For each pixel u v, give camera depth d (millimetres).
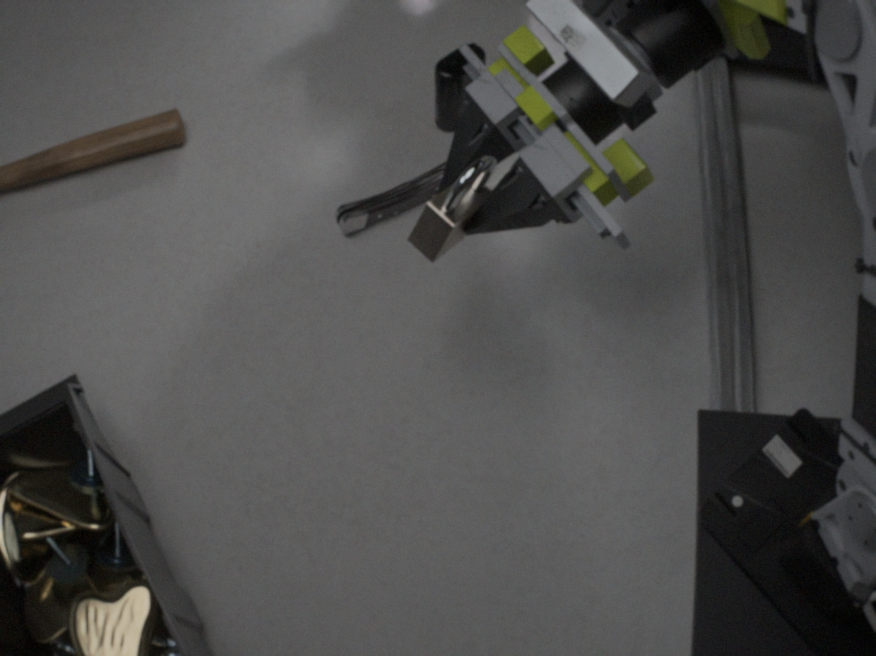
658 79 609
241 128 847
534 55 611
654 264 787
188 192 818
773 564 634
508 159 831
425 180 793
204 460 717
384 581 678
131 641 604
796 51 847
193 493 705
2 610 593
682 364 750
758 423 690
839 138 847
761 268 786
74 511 637
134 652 600
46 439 669
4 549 631
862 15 354
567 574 680
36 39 904
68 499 648
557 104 580
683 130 846
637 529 694
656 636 659
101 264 789
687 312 769
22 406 660
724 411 694
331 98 860
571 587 676
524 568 682
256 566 682
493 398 738
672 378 745
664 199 815
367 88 865
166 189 820
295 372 747
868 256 435
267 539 691
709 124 813
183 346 757
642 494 705
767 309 770
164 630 653
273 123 849
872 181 394
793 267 787
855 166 417
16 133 851
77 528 636
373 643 659
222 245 795
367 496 706
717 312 735
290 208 810
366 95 861
